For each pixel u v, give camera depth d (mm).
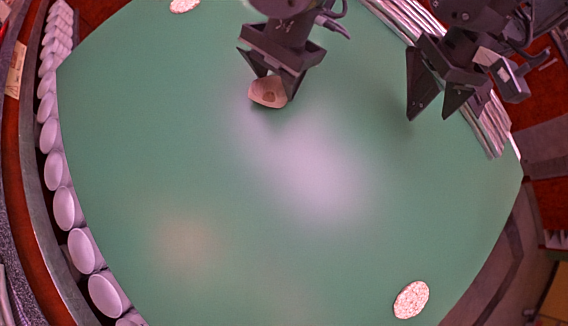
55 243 239
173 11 406
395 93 366
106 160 325
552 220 642
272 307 271
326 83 367
